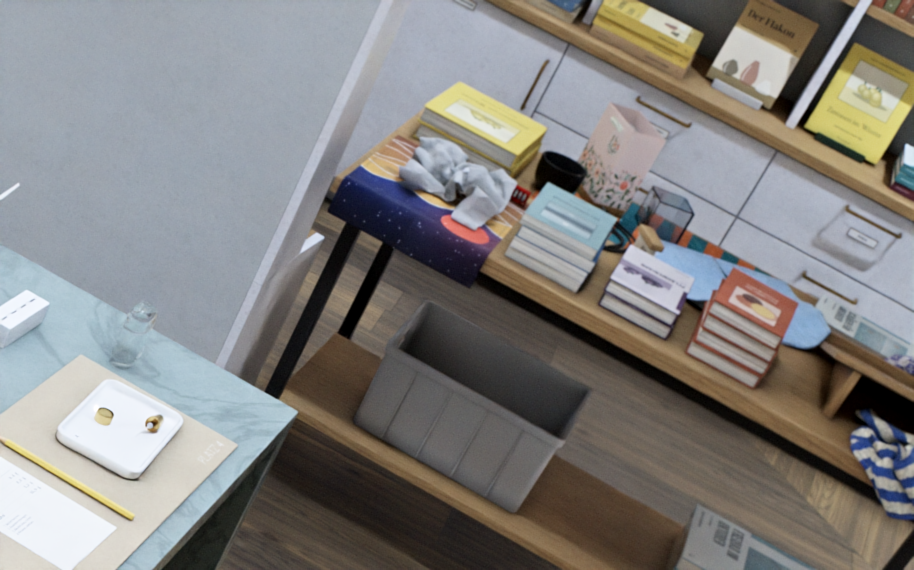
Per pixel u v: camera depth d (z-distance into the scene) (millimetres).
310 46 3016
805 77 4621
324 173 3205
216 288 3300
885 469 2857
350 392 3620
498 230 3144
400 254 4847
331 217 4890
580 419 4401
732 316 2933
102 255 3378
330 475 3760
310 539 3533
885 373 3182
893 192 4285
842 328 3299
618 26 4427
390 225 3079
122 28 3157
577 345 4766
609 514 3581
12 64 3287
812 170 4316
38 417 1823
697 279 3296
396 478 3846
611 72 4435
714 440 4581
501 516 3422
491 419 3373
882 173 4395
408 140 3364
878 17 4223
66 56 3230
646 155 3338
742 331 2931
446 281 4807
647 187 4520
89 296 2080
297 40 3022
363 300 3830
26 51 3262
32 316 1947
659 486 4254
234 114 3133
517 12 4465
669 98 4398
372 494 3757
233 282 3278
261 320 3451
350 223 3111
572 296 3019
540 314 3087
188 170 3221
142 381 1963
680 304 3013
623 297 3006
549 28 4446
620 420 4478
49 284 2071
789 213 4386
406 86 4692
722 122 4365
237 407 1988
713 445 4554
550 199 3116
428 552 3646
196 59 3120
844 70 4381
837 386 3004
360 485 3770
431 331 3655
